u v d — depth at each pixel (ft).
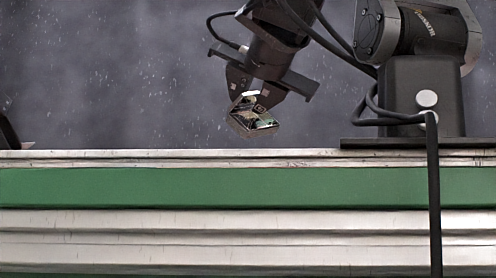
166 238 2.318
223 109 5.630
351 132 5.540
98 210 2.324
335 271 2.312
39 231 2.356
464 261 2.188
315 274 2.340
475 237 2.242
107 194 2.302
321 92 5.599
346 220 2.253
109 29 5.929
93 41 5.920
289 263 2.228
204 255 2.256
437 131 2.323
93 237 2.338
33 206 2.326
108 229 2.307
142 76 5.740
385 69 2.517
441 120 2.333
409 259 2.203
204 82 5.676
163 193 2.289
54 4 5.985
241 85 4.099
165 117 5.663
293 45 3.746
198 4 5.884
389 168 2.255
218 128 5.581
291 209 2.280
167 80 5.751
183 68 5.740
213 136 5.557
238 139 5.564
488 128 5.424
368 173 2.256
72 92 5.779
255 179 2.279
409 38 2.497
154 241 2.318
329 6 5.814
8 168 2.357
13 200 2.321
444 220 2.228
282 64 3.859
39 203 2.311
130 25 5.886
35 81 5.784
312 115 5.540
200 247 2.264
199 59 5.736
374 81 5.619
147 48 5.814
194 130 5.564
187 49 5.782
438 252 1.995
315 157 2.332
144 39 5.832
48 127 5.675
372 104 2.434
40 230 2.342
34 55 5.853
